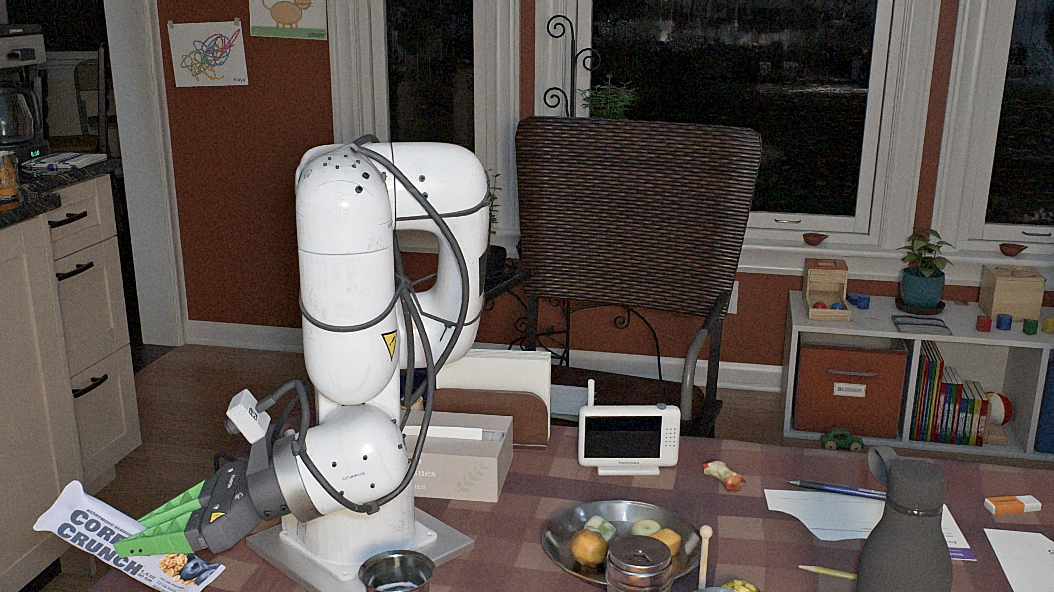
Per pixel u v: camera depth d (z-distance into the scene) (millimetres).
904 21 3136
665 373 3620
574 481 1325
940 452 3105
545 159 2465
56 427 2283
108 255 2657
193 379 3627
